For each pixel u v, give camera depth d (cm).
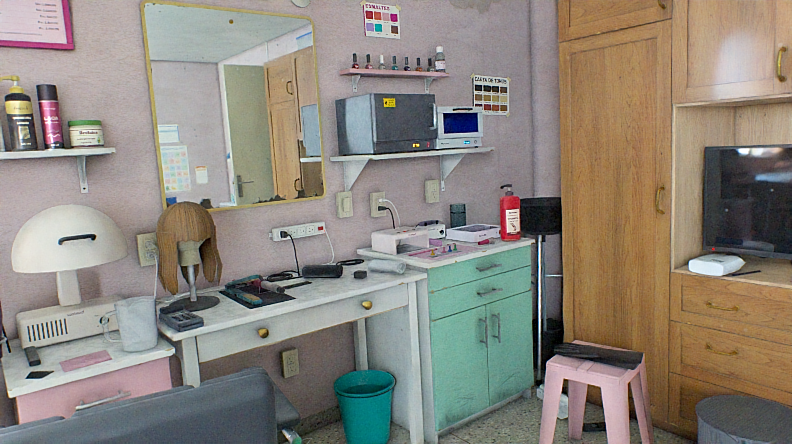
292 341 245.5
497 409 265.2
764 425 173.6
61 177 187.0
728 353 204.3
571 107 247.7
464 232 264.1
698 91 204.2
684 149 220.2
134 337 171.4
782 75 183.1
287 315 190.3
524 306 263.4
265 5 226.7
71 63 186.4
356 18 253.8
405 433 248.1
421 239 257.2
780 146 205.8
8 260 179.6
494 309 250.4
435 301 227.7
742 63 192.5
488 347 249.7
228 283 206.5
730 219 222.5
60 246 150.5
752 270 213.2
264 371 103.5
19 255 151.0
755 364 201.6
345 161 255.1
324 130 247.8
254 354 234.8
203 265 202.6
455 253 238.0
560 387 203.2
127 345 168.7
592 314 252.9
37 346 169.4
